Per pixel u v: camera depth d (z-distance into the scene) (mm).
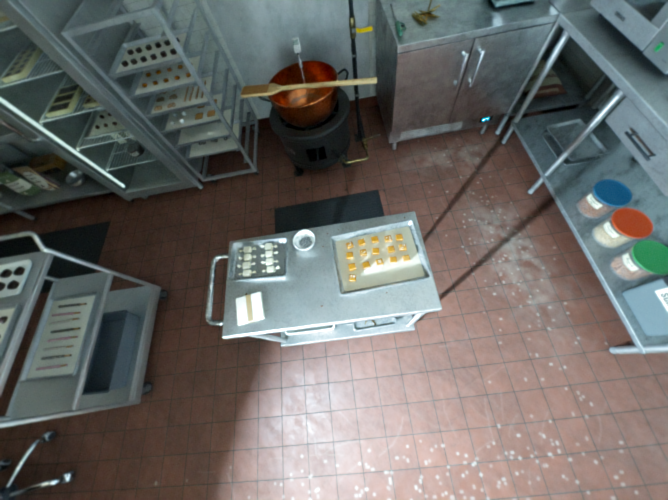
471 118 1960
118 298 1839
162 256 2166
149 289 1833
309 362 1659
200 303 1938
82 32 1243
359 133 2349
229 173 2262
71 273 2223
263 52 2019
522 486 1274
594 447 1294
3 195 2473
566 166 1737
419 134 2116
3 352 1052
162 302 1986
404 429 1442
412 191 2083
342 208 2102
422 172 2146
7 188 2509
